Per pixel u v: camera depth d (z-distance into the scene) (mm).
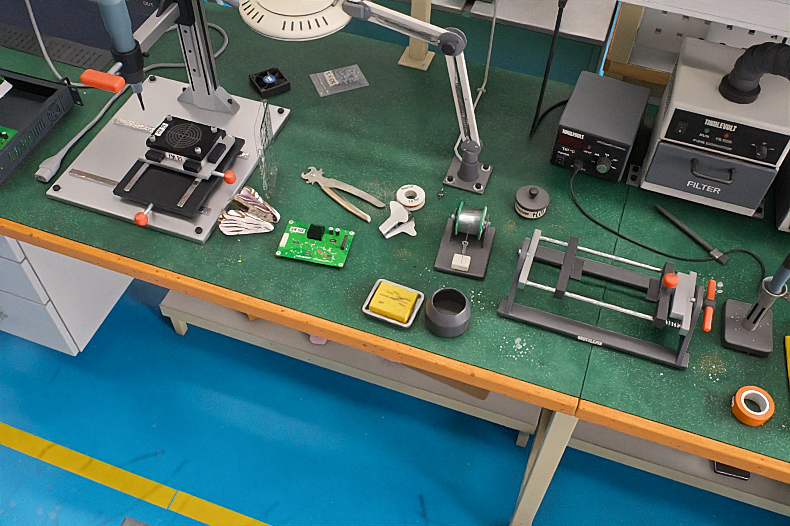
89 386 1947
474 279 1200
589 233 1263
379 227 1238
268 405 1924
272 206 1288
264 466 1824
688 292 1104
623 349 1113
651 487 1807
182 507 1757
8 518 1732
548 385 1085
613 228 1271
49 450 1837
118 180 1304
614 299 1181
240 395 1940
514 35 1537
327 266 1211
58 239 1236
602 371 1101
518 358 1112
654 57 1448
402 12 1587
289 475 1811
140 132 1379
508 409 1772
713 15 1033
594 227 1272
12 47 1548
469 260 1196
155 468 1815
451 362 1106
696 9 1035
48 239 1236
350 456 1844
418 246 1240
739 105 1159
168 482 1794
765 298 1072
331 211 1284
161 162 1284
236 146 1332
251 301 1167
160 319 2079
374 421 1902
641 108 1312
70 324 1621
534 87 1495
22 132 1312
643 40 1396
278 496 1779
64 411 1902
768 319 1143
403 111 1444
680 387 1087
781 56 1049
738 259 1235
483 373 1096
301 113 1436
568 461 1845
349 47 1564
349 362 1843
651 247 1247
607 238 1257
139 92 1192
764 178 1194
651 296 1099
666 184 1271
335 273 1203
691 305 1090
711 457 1044
